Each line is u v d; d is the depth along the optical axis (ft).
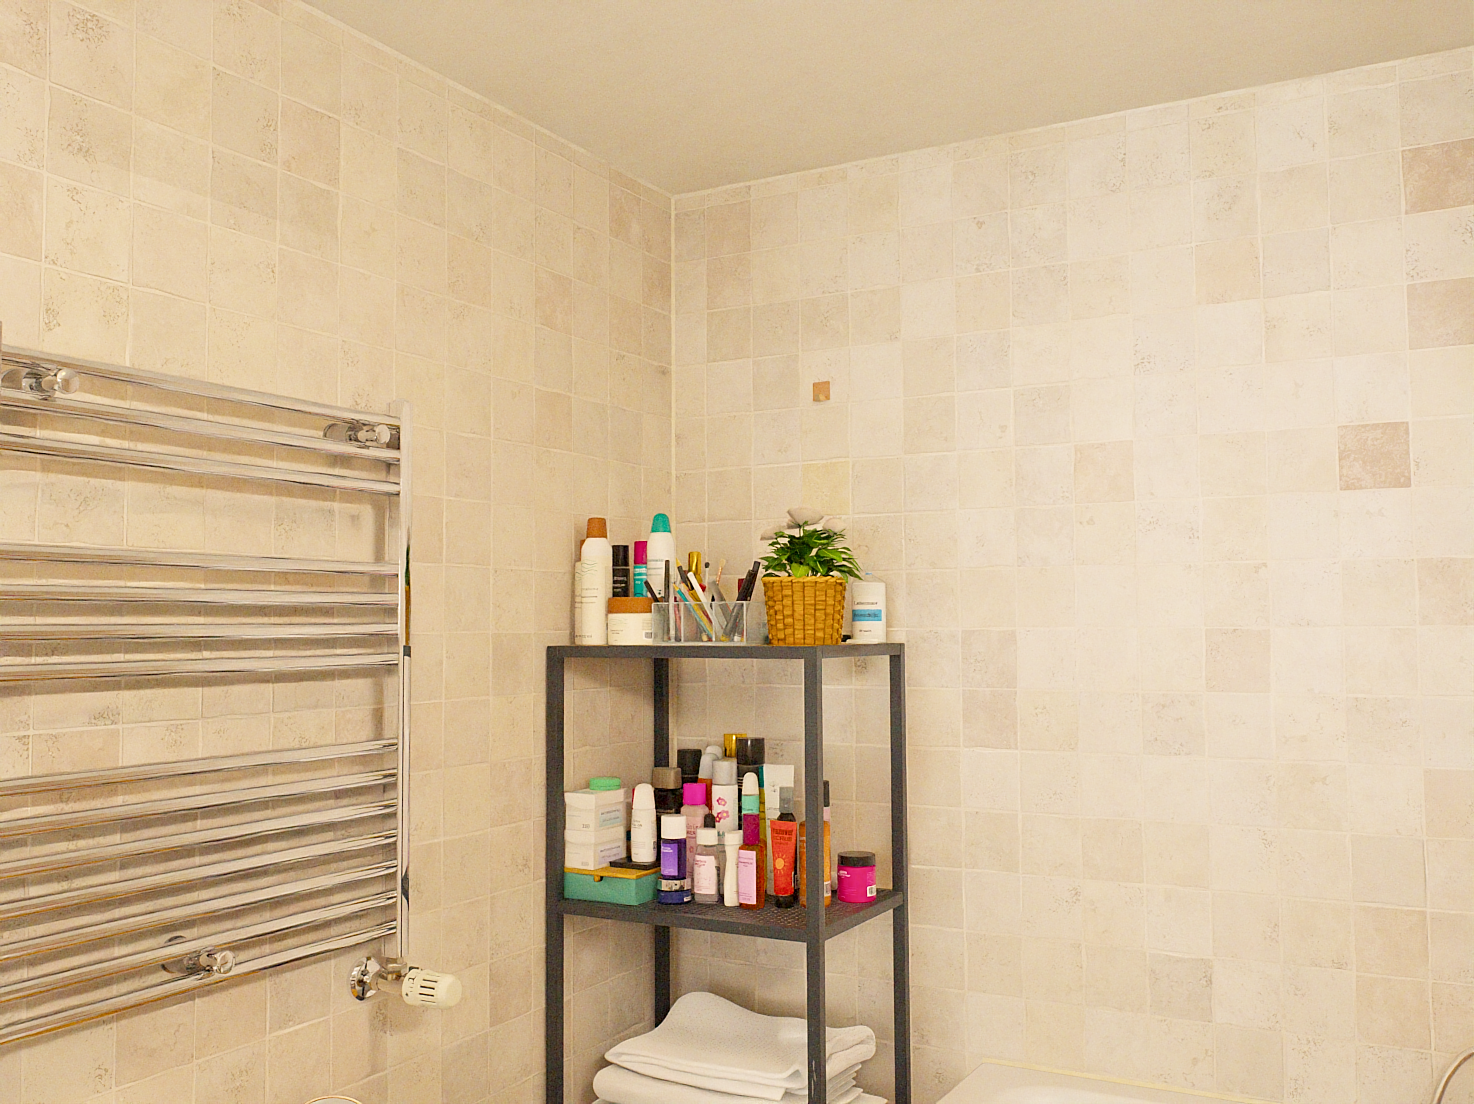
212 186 5.679
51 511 4.991
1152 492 7.331
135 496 5.303
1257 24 6.418
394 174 6.639
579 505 7.900
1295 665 6.940
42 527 4.958
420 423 6.743
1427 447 6.694
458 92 7.081
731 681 8.539
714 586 7.081
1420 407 6.718
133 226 5.338
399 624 6.214
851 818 8.094
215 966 5.206
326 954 6.081
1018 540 7.682
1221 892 7.061
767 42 6.581
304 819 5.683
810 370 8.375
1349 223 6.922
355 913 5.935
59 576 5.010
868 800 8.048
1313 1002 6.821
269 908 5.814
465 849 6.924
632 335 8.457
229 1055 5.601
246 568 5.471
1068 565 7.536
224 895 5.342
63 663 4.765
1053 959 7.468
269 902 5.541
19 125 4.933
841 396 8.264
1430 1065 6.556
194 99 5.614
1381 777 6.721
